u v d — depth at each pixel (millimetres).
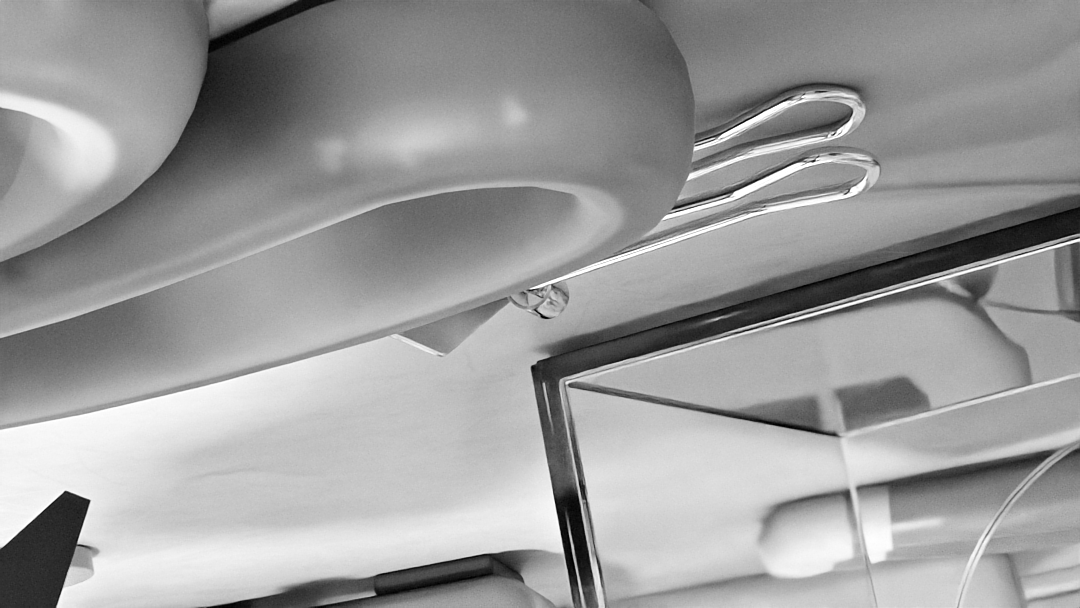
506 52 129
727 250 211
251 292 164
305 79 130
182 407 233
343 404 245
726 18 152
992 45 164
